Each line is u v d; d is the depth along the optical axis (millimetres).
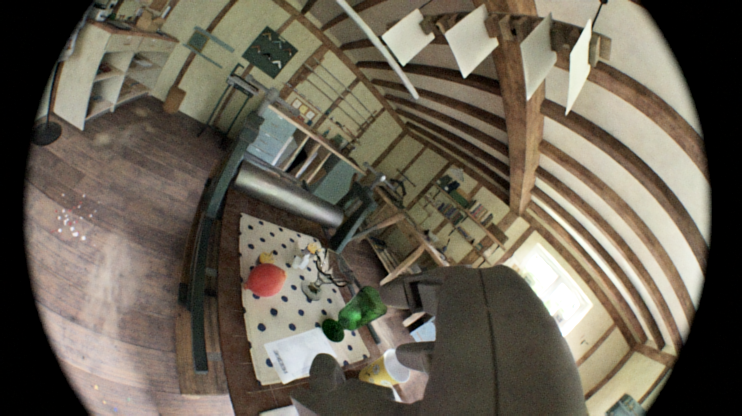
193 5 940
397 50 571
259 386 199
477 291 52
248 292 330
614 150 439
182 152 1456
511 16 265
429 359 112
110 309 298
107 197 527
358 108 3262
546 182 1313
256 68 2086
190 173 1401
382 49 1608
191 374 198
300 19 1857
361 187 752
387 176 4035
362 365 376
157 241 779
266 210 593
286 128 2232
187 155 1500
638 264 488
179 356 206
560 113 688
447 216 2768
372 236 3378
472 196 2764
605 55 117
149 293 557
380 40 1516
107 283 346
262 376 216
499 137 1649
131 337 327
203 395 182
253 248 431
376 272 2833
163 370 364
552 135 953
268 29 1757
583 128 583
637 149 308
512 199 1999
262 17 1608
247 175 457
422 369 111
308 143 2886
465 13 375
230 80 1695
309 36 2101
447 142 3089
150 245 718
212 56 1632
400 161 3950
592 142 572
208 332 302
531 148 1064
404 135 4097
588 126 559
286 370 254
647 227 365
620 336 665
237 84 1773
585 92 467
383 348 1602
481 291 51
